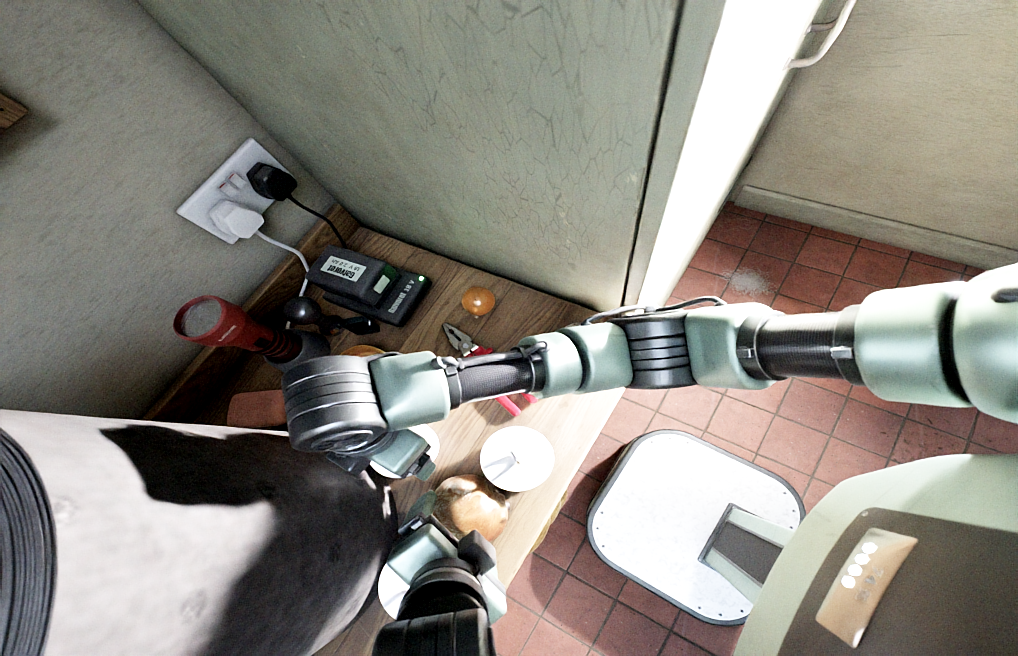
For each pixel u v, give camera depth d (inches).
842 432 51.70
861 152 49.08
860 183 52.96
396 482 23.31
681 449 44.57
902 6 35.45
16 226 16.26
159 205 19.92
